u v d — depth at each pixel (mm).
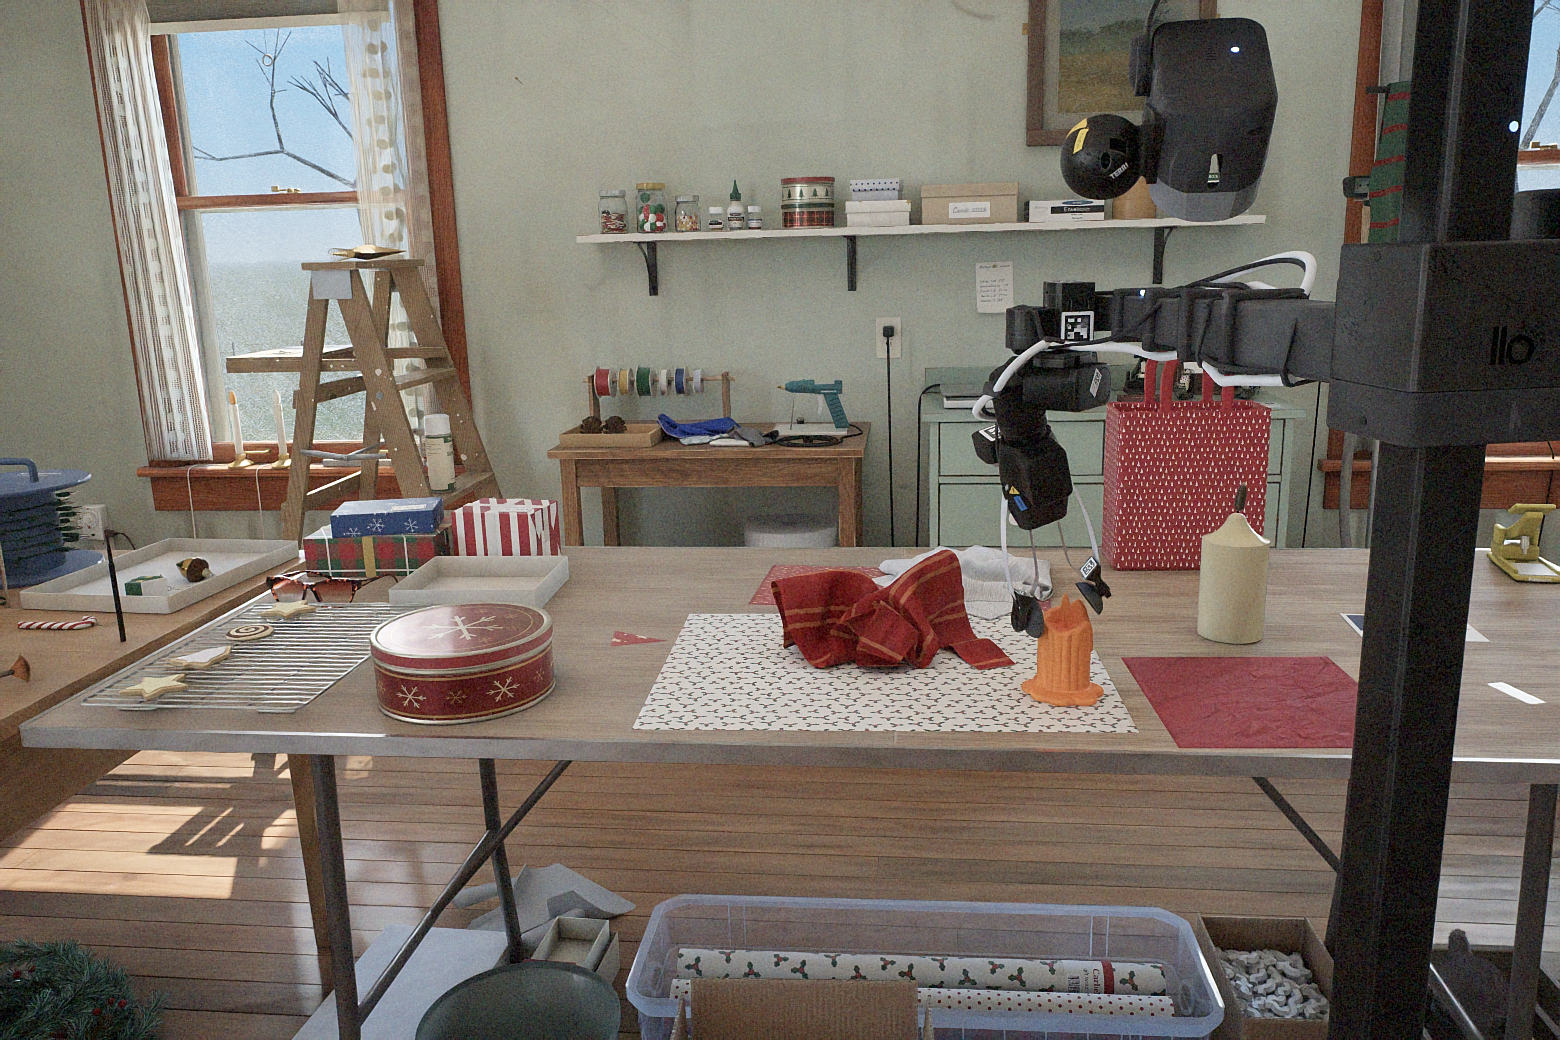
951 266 3231
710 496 3456
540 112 3263
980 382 3245
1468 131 554
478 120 3287
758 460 2955
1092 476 2888
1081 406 1032
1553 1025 1831
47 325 3571
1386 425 582
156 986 2027
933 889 2262
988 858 2370
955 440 2904
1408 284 560
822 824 2527
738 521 3464
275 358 2983
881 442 3363
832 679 1309
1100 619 1489
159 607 1687
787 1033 1551
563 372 3422
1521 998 1244
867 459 3378
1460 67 548
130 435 3621
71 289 3536
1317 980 1825
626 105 3232
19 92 3417
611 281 3346
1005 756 1115
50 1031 1770
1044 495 1097
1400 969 654
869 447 3370
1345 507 3053
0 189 3490
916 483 3378
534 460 3492
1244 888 2236
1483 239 566
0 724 1313
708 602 1606
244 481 3592
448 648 1219
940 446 2911
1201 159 637
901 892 2255
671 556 1850
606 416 3437
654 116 3231
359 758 2924
